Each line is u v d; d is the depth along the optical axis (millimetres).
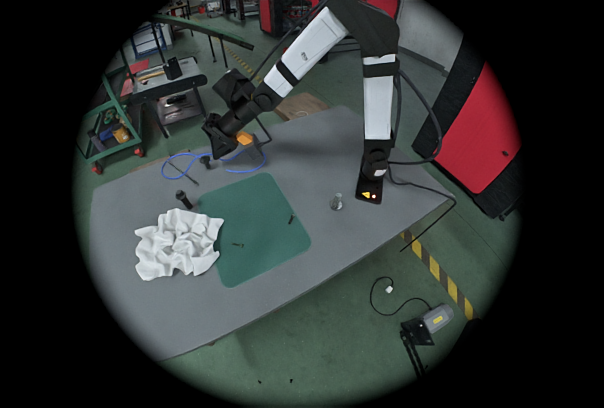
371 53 302
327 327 851
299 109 884
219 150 548
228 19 5007
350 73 2541
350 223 491
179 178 570
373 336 824
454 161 1257
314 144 673
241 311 367
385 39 281
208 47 3270
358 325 854
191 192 540
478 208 1257
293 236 465
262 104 426
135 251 429
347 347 799
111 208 499
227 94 428
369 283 972
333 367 750
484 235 1128
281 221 488
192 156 628
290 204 520
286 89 397
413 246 1092
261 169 598
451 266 1016
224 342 799
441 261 1036
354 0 247
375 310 889
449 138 1230
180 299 374
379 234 474
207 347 781
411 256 1058
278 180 572
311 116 777
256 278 407
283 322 861
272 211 505
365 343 807
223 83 417
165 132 1606
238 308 370
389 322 859
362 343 807
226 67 2424
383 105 390
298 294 390
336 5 258
